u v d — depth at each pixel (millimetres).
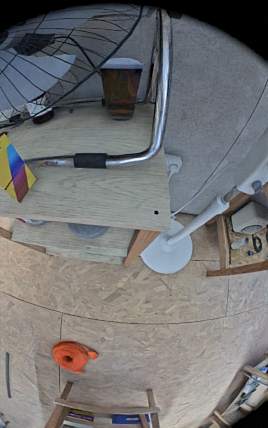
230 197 329
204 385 535
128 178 212
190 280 894
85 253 862
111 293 893
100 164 203
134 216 192
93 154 199
